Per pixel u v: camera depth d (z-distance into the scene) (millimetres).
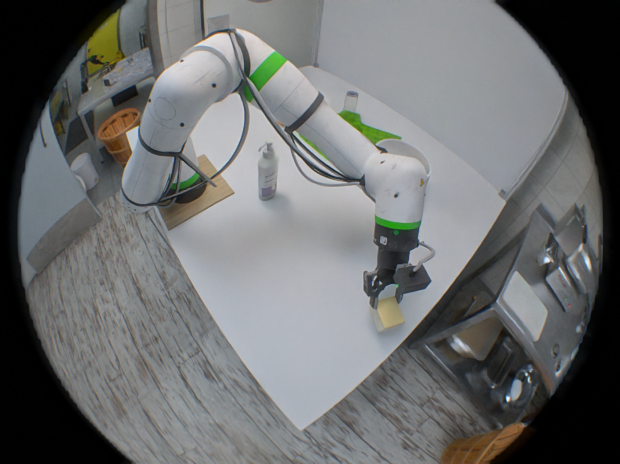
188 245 775
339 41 1321
